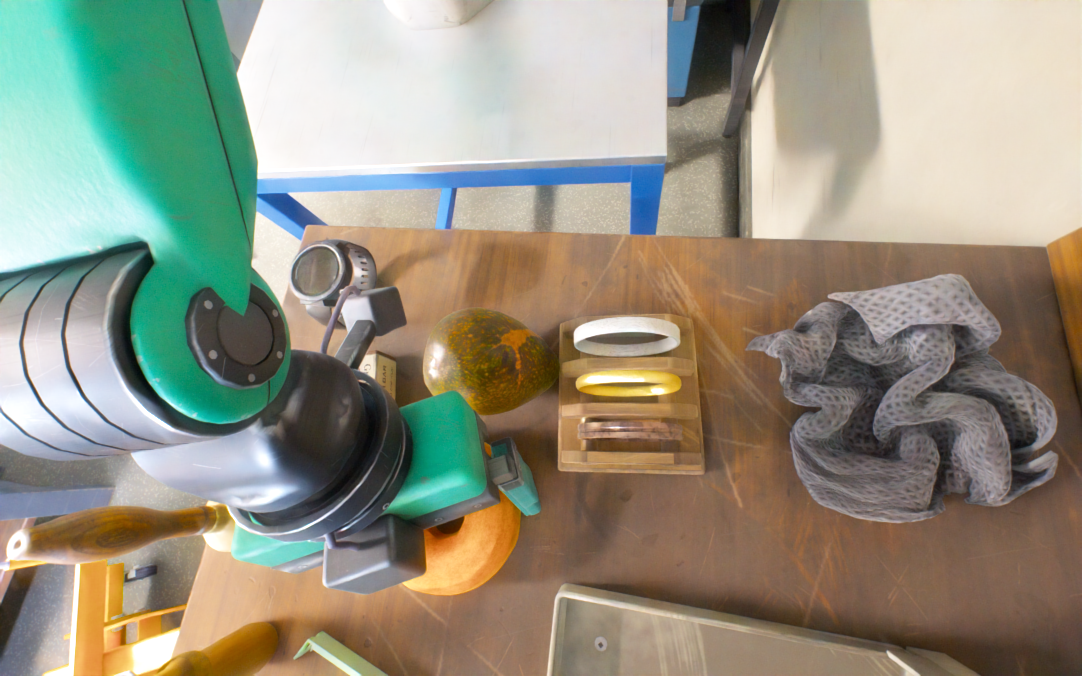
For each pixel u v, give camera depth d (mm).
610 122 475
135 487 1371
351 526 172
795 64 924
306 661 303
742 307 326
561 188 1438
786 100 967
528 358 282
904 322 256
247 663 282
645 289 343
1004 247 308
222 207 112
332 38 592
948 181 434
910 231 490
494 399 272
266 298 127
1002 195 368
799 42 908
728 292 331
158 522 236
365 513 173
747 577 275
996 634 247
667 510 294
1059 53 325
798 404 278
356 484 158
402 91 541
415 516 201
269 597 320
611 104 482
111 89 91
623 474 305
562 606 282
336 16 605
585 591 275
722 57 1486
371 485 163
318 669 300
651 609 260
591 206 1399
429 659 291
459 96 523
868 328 286
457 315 278
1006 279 301
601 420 307
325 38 595
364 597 309
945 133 444
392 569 182
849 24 681
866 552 268
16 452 1487
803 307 318
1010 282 300
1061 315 287
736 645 262
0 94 90
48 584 1322
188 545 1285
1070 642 241
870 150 590
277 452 130
